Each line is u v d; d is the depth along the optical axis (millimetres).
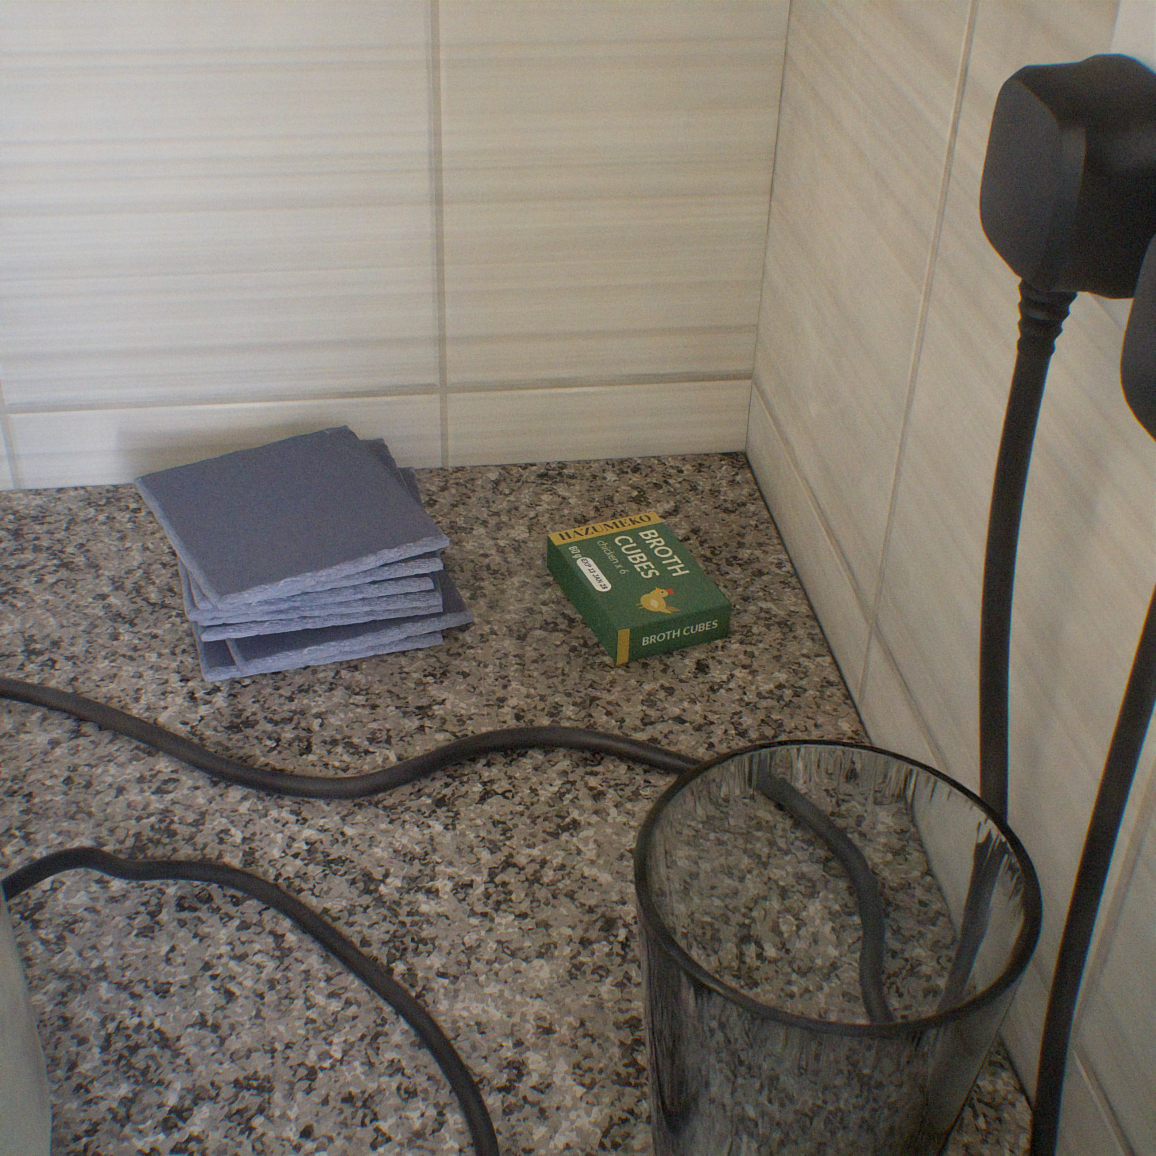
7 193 690
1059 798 473
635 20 687
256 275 728
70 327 729
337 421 776
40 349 733
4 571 715
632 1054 515
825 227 662
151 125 683
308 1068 507
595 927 558
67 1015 521
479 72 690
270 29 667
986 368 506
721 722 647
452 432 788
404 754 626
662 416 801
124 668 663
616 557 705
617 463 803
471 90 694
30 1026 413
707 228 746
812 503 706
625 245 745
